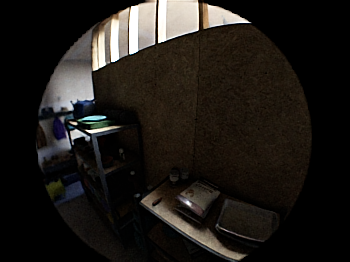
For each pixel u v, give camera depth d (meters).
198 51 0.756
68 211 1.940
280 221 0.590
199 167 0.987
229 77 0.691
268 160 0.671
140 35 2.055
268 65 0.554
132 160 1.359
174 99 0.968
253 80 0.620
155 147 1.259
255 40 0.550
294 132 0.557
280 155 0.624
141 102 1.216
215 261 0.693
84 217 1.897
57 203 2.047
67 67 2.770
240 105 0.696
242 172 0.785
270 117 0.616
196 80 0.820
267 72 0.567
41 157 2.641
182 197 0.719
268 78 0.573
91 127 1.041
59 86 2.743
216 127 0.820
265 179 0.703
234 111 0.726
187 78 0.855
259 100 0.629
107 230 1.733
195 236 0.574
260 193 0.738
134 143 1.480
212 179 0.940
